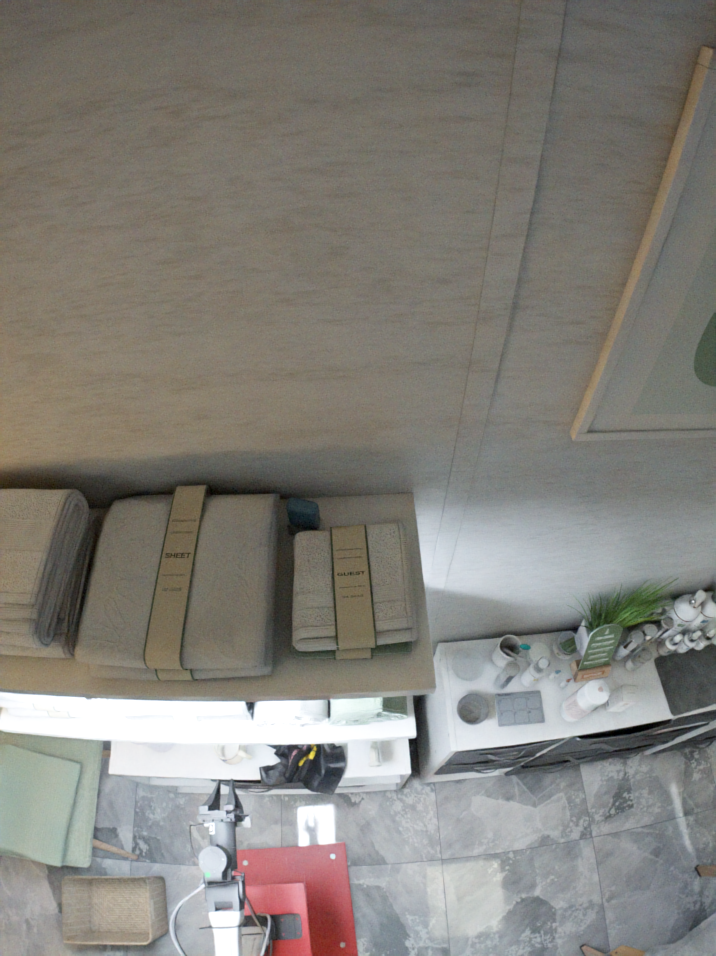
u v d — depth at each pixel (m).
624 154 0.401
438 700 1.377
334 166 0.412
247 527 0.682
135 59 0.321
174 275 0.486
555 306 0.540
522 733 1.202
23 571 0.580
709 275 0.487
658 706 1.218
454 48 0.334
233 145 0.389
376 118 0.379
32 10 0.275
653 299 0.515
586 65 0.340
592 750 1.444
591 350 0.592
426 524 0.884
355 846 1.754
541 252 0.487
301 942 1.142
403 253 0.486
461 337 0.573
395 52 0.336
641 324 0.543
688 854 1.648
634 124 0.377
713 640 1.300
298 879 1.670
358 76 0.350
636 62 0.333
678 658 1.284
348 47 0.332
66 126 0.354
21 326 0.511
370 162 0.410
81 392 0.599
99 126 0.360
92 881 1.624
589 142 0.394
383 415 0.668
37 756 1.485
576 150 0.400
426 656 0.653
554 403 0.664
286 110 0.369
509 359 0.601
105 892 1.604
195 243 0.461
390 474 0.768
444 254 0.488
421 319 0.551
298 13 0.308
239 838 1.766
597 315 0.550
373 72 0.348
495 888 1.643
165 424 0.656
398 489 0.799
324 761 1.409
